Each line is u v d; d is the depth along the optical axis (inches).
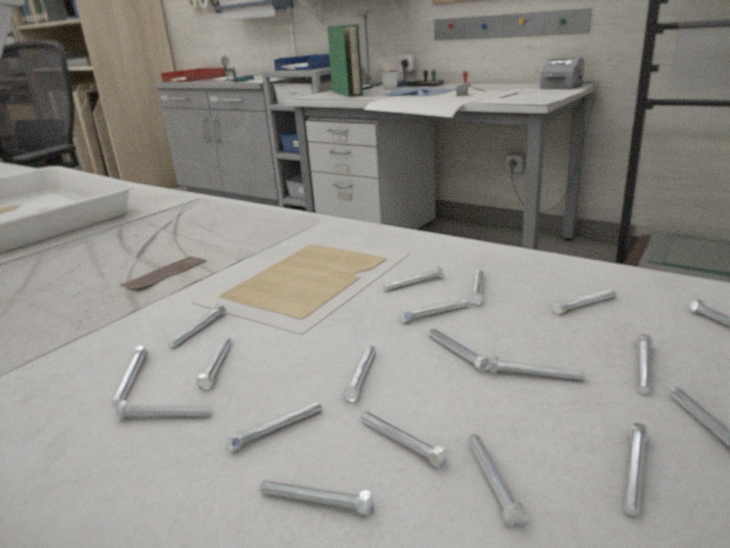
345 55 99.93
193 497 15.90
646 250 93.78
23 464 17.63
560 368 20.47
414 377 20.56
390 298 26.61
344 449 17.30
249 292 28.10
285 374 21.30
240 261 32.22
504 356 21.44
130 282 30.13
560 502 14.88
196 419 19.14
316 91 115.14
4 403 20.76
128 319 26.40
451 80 114.33
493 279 27.78
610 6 93.17
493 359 20.33
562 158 107.09
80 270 32.43
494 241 111.58
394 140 104.23
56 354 23.83
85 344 24.46
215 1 142.21
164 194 46.94
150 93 157.26
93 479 16.82
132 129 154.80
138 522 15.20
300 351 22.75
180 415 19.17
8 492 16.56
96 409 20.04
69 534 14.98
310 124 106.77
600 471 15.79
